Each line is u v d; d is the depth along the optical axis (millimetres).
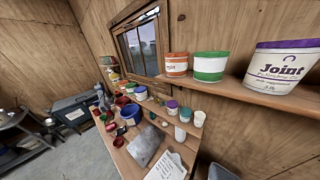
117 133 822
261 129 410
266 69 213
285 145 373
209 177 512
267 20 263
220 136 600
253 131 439
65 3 1524
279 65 192
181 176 512
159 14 490
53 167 1243
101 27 1082
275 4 241
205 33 392
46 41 1457
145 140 728
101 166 1231
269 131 391
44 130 1675
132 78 1132
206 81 330
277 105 194
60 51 1621
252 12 276
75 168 1221
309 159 340
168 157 615
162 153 648
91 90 2052
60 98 1772
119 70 1321
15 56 1253
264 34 280
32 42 1345
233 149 575
